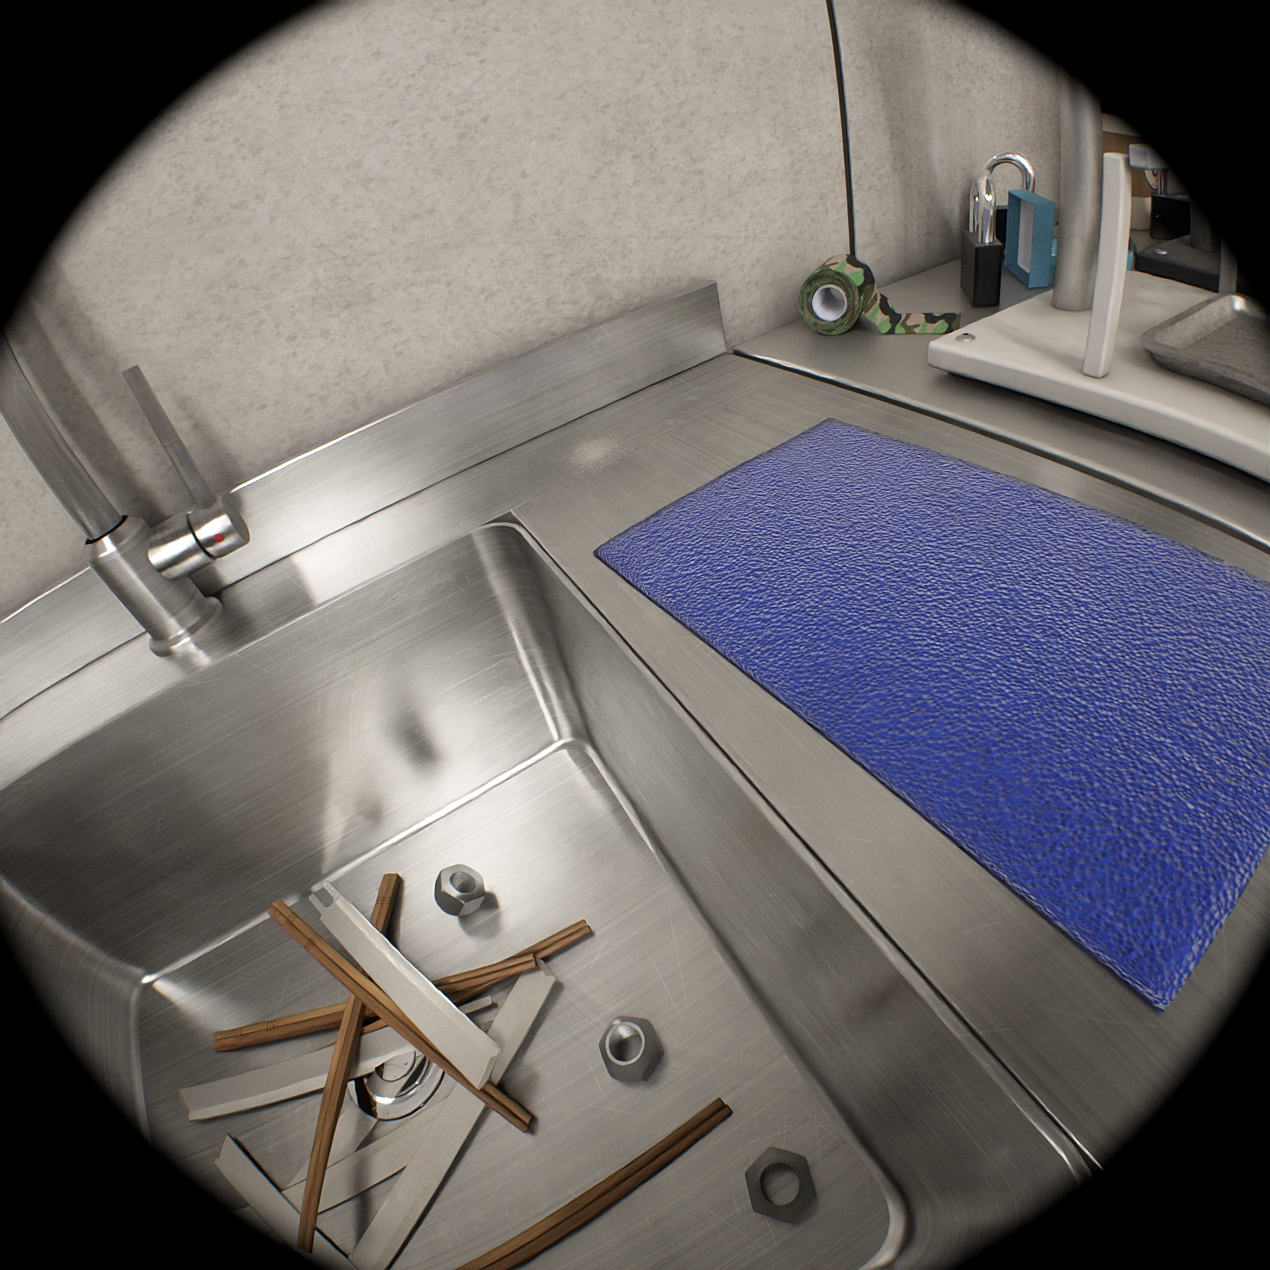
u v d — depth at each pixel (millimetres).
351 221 355
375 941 391
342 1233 273
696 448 397
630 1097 306
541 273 427
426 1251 264
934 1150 185
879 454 338
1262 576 214
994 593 240
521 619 428
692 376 492
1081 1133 115
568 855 424
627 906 387
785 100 437
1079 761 180
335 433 416
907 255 569
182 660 359
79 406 328
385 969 371
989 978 147
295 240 345
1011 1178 139
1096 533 252
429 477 448
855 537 287
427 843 458
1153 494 269
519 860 429
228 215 320
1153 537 242
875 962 167
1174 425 272
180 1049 369
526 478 423
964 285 502
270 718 378
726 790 223
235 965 412
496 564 402
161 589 351
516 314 434
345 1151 308
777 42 408
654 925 374
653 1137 290
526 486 414
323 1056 344
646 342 475
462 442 447
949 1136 169
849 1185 255
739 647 254
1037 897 157
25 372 301
